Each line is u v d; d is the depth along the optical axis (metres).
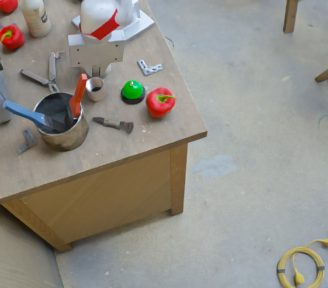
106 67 1.087
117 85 1.206
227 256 1.806
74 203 1.352
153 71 1.224
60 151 1.102
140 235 1.858
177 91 1.194
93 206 1.436
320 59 2.331
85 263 1.795
